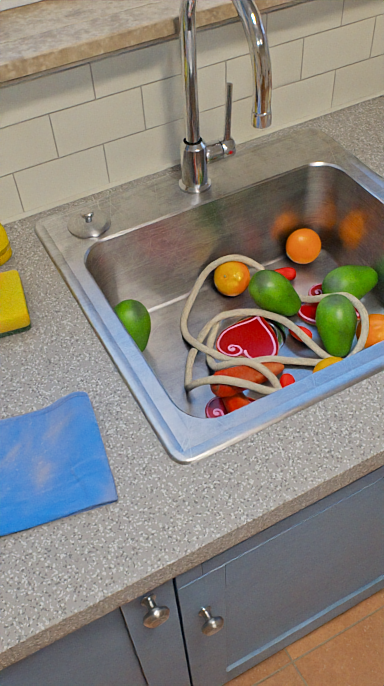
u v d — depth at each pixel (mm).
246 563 880
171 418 771
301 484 708
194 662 1075
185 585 831
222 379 901
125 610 789
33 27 897
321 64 1138
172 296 1137
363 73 1198
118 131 1035
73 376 823
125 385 810
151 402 787
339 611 1327
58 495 702
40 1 956
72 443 741
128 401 793
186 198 1052
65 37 870
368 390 786
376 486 925
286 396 783
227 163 1111
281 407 772
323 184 1123
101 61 945
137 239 1025
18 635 618
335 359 979
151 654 944
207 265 1131
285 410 768
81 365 835
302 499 713
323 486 717
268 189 1090
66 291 926
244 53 1050
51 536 683
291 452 735
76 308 903
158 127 1066
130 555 665
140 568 655
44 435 760
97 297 912
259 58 741
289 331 1070
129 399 795
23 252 987
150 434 760
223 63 1044
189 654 1032
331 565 1108
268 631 1198
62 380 820
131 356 837
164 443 747
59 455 739
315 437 746
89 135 1016
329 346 1024
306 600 1180
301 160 1106
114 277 1050
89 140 1021
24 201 1038
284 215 1144
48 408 780
